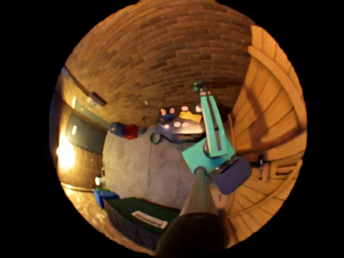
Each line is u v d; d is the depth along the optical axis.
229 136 1.411
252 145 0.618
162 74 0.747
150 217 0.686
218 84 0.796
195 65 0.625
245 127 0.791
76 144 1.152
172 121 1.175
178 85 0.891
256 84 0.430
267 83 0.275
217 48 0.407
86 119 1.707
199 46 0.431
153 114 1.556
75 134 1.150
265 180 0.249
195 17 0.160
